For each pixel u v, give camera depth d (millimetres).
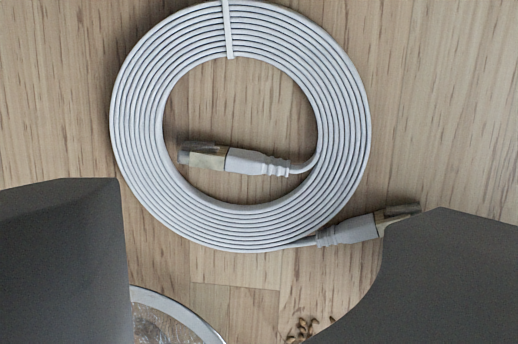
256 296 277
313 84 228
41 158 261
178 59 230
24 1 235
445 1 218
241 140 248
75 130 254
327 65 225
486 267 74
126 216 268
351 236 245
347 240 247
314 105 231
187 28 225
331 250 263
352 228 246
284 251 266
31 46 242
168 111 246
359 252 262
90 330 105
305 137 244
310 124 242
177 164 255
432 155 241
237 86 239
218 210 255
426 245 80
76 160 260
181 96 243
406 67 229
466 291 65
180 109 245
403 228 88
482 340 55
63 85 247
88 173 261
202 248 270
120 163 251
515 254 82
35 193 103
